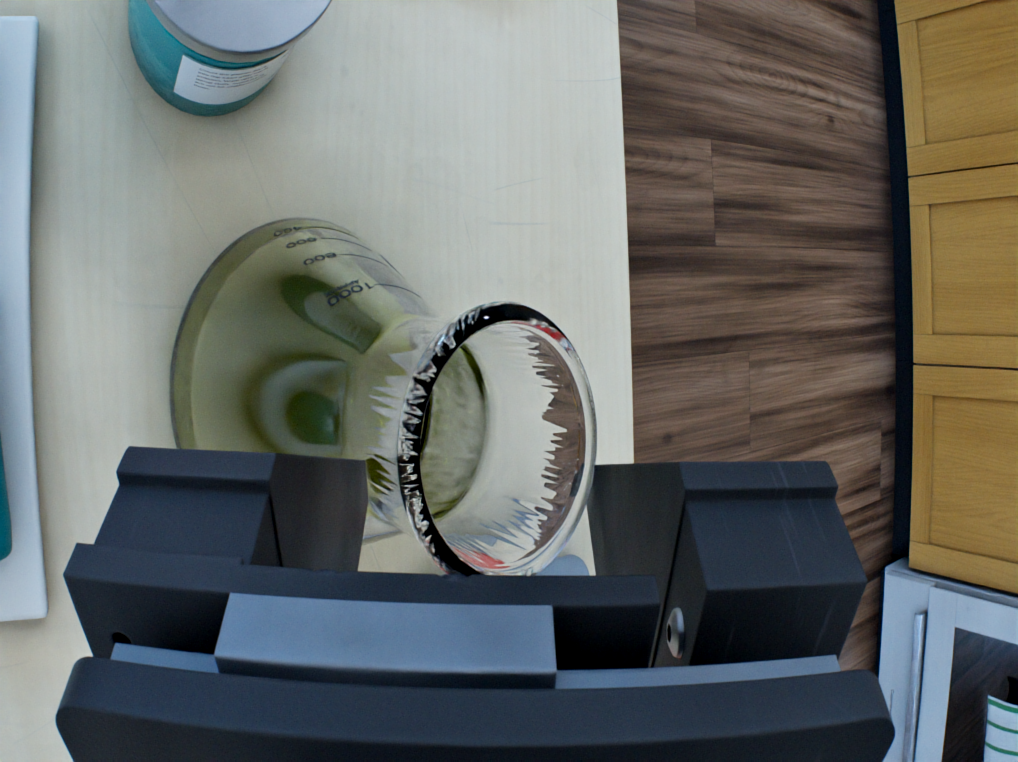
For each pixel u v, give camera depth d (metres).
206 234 0.341
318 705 0.076
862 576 0.097
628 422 0.478
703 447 1.534
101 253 0.315
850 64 1.793
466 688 0.082
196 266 0.340
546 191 0.440
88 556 0.088
